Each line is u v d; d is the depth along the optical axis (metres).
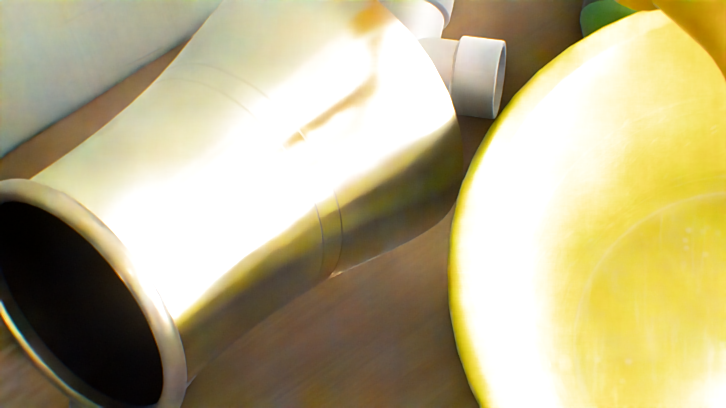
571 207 0.621
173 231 0.531
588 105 0.604
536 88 0.592
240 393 0.634
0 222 0.565
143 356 0.588
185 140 0.549
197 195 0.539
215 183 0.544
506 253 0.586
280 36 0.576
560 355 0.619
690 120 0.627
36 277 0.586
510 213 0.589
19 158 0.687
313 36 0.575
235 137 0.553
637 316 0.630
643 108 0.618
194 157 0.546
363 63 0.574
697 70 0.613
